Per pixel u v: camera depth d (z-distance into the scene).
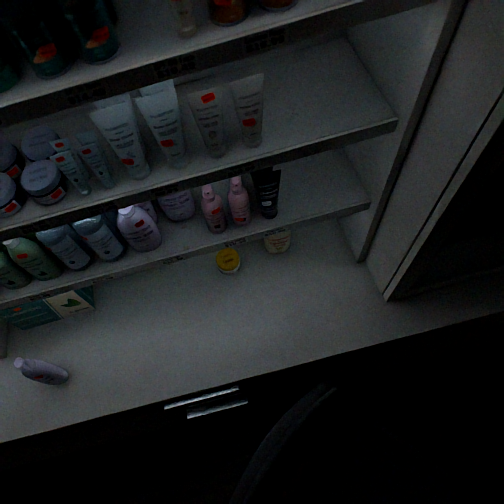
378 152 0.775
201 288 1.135
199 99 0.590
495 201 1.116
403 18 0.574
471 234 1.083
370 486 1.179
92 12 0.442
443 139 0.595
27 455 1.486
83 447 1.634
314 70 0.747
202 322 1.088
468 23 0.483
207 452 1.709
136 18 0.526
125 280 1.185
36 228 0.702
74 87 0.485
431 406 1.657
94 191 0.696
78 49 0.488
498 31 0.443
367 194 0.888
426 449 1.591
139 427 1.498
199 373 1.027
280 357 1.013
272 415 1.736
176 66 0.491
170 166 0.695
